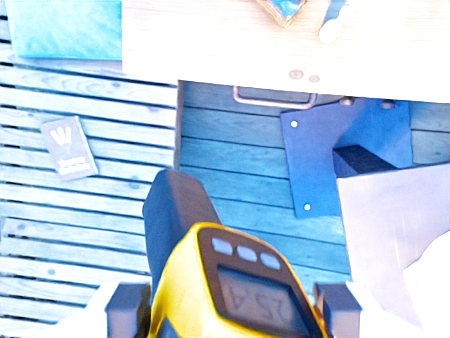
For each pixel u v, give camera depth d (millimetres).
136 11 443
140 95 1040
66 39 947
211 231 116
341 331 95
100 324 92
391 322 89
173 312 98
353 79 426
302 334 92
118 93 1048
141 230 1151
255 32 428
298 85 436
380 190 504
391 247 522
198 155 1393
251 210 1418
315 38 421
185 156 1402
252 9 423
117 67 1030
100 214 1160
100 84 1049
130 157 1094
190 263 100
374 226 518
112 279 1154
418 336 84
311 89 435
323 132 1286
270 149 1344
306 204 1363
